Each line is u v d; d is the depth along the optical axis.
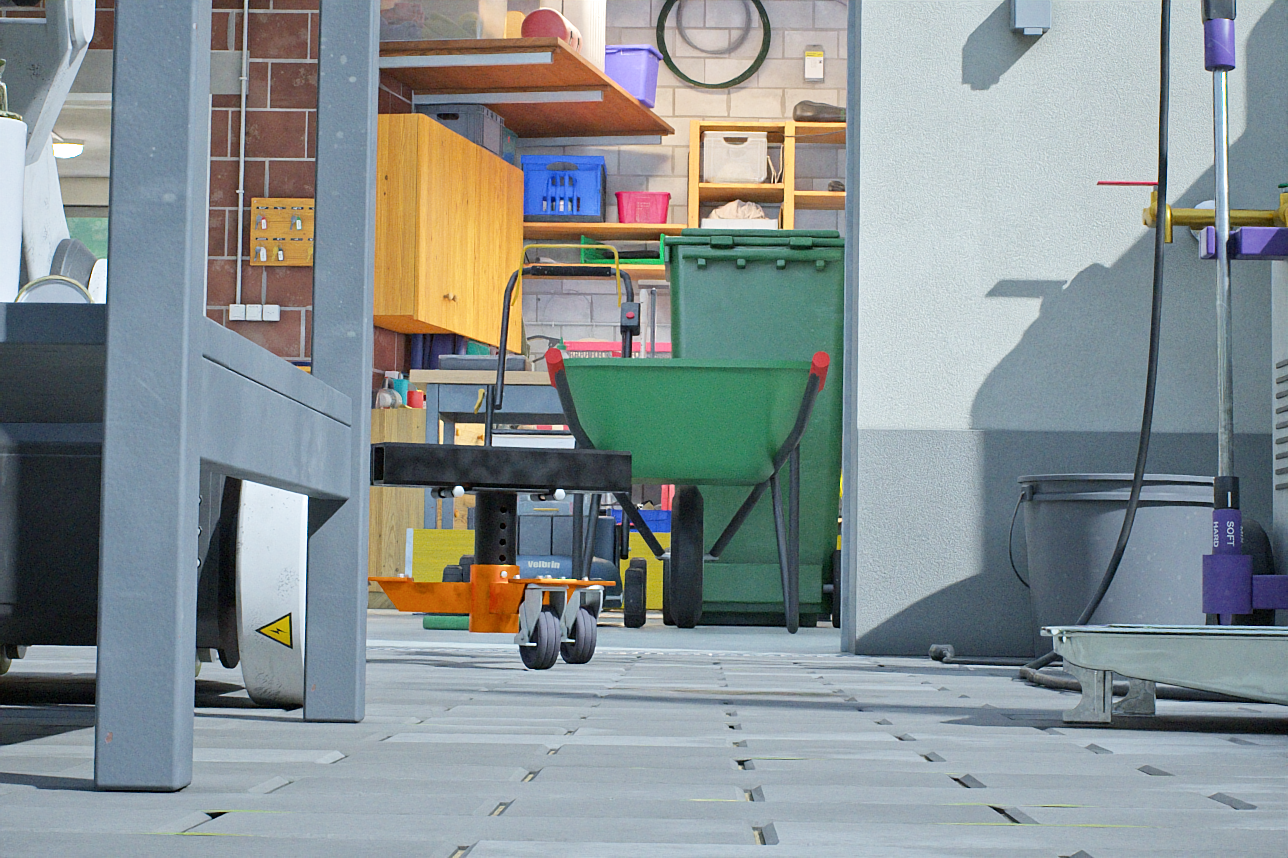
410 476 3.089
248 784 1.201
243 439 1.351
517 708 2.032
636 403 6.065
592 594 3.307
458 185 12.023
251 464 1.377
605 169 13.505
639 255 13.346
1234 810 1.144
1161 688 2.387
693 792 1.204
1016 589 4.049
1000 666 3.489
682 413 6.073
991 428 4.068
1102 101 4.092
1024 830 1.029
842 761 1.445
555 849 0.926
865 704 2.214
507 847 0.930
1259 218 4.006
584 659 3.294
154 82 1.165
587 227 13.259
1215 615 3.083
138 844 0.920
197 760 1.371
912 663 3.580
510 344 12.847
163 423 1.157
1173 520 3.722
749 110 13.787
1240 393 4.063
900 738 1.747
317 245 1.780
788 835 0.991
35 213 2.136
